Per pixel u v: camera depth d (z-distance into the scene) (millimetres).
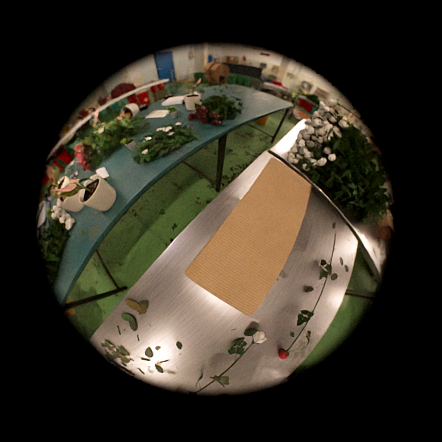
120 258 984
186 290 265
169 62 2848
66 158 1397
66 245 280
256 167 400
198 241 308
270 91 2579
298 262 294
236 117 578
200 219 328
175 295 258
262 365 175
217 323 236
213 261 276
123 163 425
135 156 401
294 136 523
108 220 334
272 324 232
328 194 388
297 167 422
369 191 240
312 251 305
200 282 258
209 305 254
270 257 282
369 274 915
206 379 155
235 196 355
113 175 402
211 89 879
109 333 183
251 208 325
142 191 391
